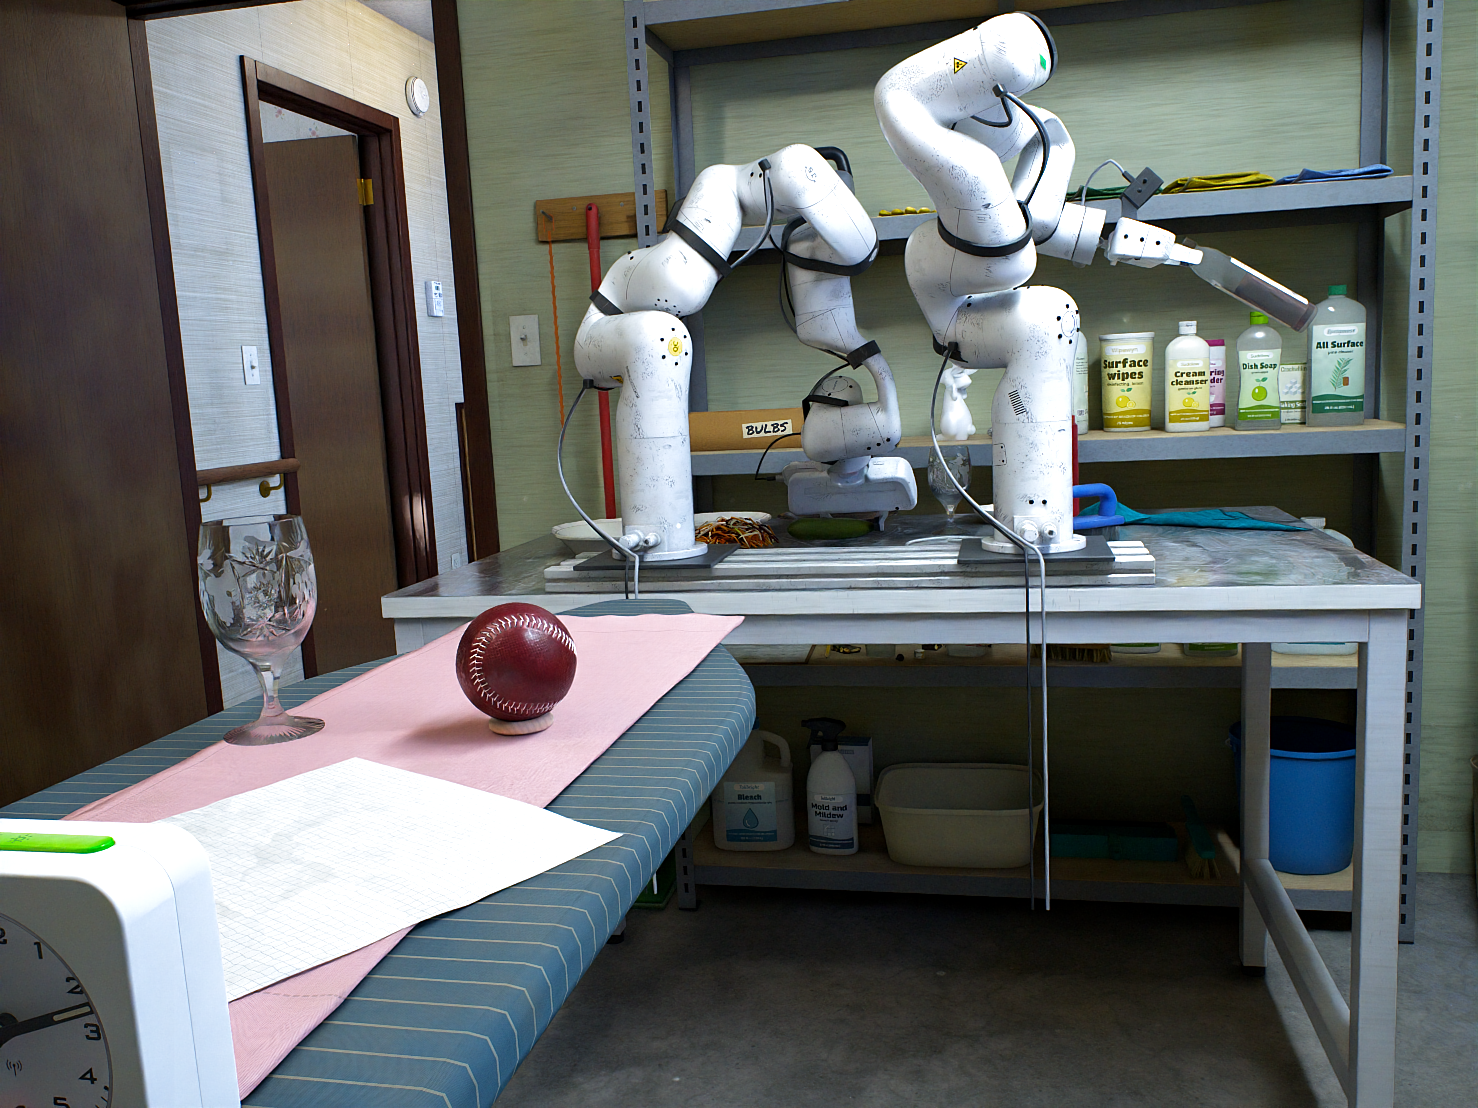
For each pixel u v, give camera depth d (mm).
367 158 4457
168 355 3060
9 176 2520
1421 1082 1831
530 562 1859
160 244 3038
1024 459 1454
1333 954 2231
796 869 2491
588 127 2698
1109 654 2325
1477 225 2357
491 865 549
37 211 2594
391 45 4456
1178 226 2456
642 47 2303
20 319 2541
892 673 2386
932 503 2662
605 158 2700
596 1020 2131
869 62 2551
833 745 2532
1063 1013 2076
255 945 477
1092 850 2466
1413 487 2134
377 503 4607
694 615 1094
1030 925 2407
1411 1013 2021
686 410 1575
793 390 2689
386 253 4485
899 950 2331
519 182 2750
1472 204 2354
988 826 2414
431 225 4740
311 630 3857
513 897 521
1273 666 2234
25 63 2571
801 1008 2136
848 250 1641
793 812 2609
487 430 2842
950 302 1492
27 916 276
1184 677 2268
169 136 3267
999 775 2671
